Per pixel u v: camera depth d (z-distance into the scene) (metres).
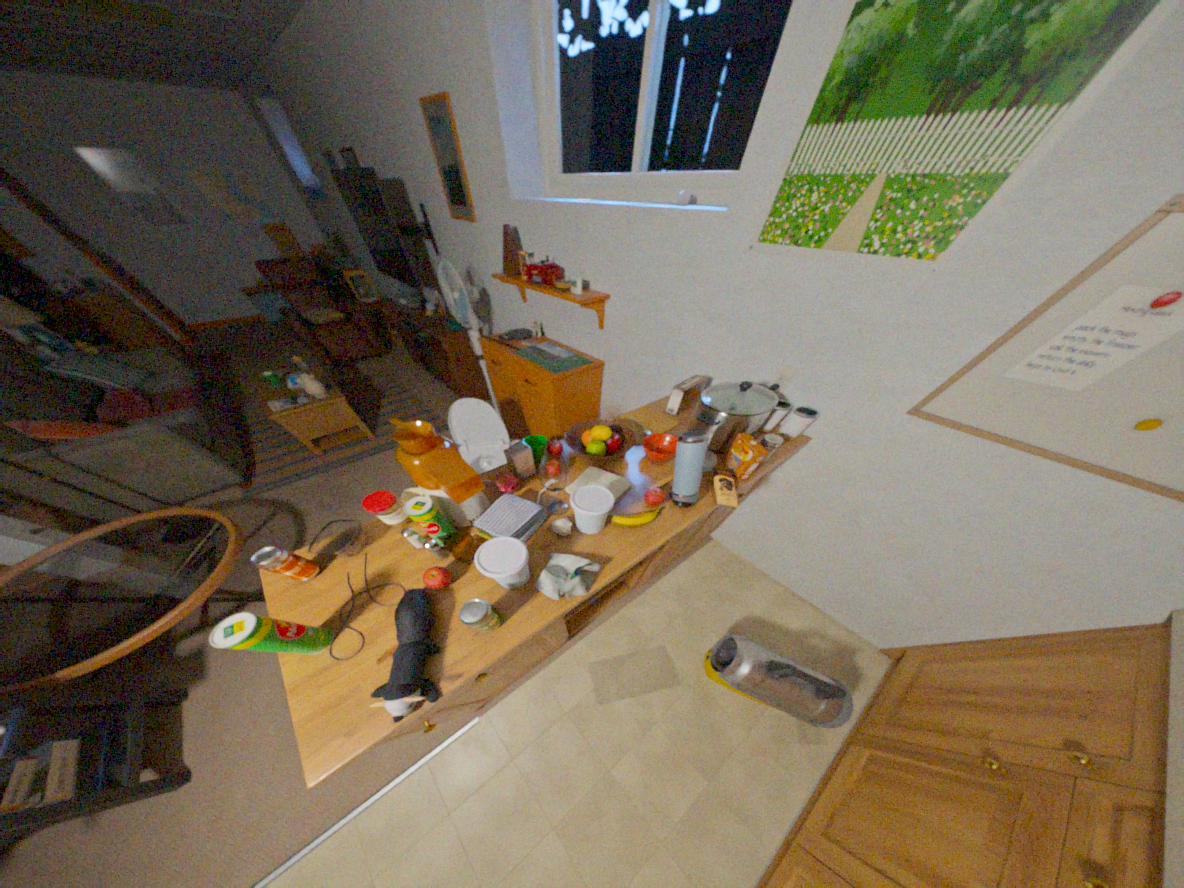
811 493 1.230
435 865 0.992
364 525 0.817
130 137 3.293
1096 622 0.836
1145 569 0.719
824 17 0.601
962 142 0.574
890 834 0.769
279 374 2.439
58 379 2.125
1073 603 0.848
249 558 1.796
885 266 0.733
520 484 0.887
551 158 1.417
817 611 1.573
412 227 2.157
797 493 1.277
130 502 1.850
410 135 1.727
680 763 1.165
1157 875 0.472
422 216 2.152
